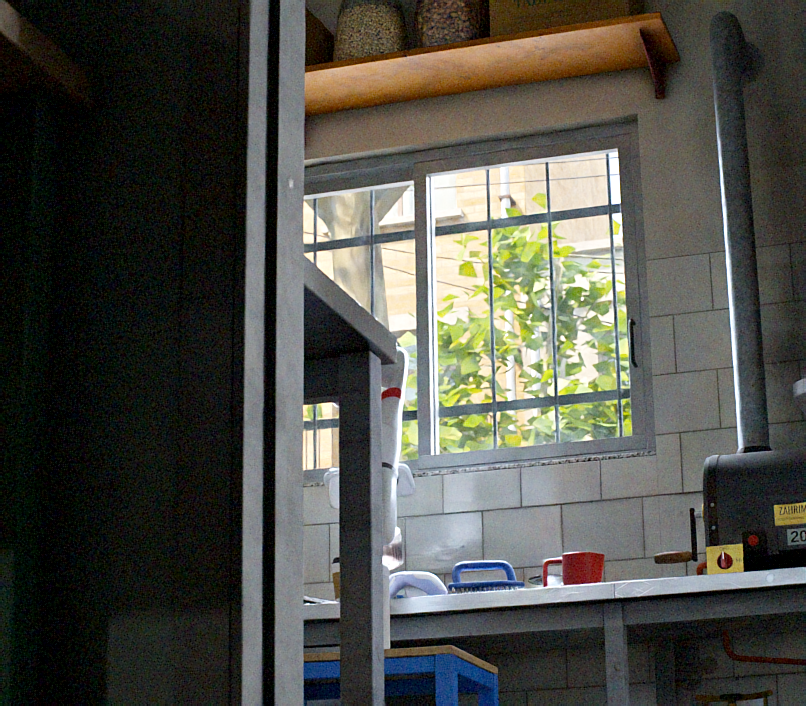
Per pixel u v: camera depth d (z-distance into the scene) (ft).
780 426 14.788
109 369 4.953
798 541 13.007
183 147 5.071
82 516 4.859
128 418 4.895
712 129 15.656
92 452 4.901
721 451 14.884
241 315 4.862
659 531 14.865
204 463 4.779
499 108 16.332
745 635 14.394
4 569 4.652
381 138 16.614
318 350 7.264
